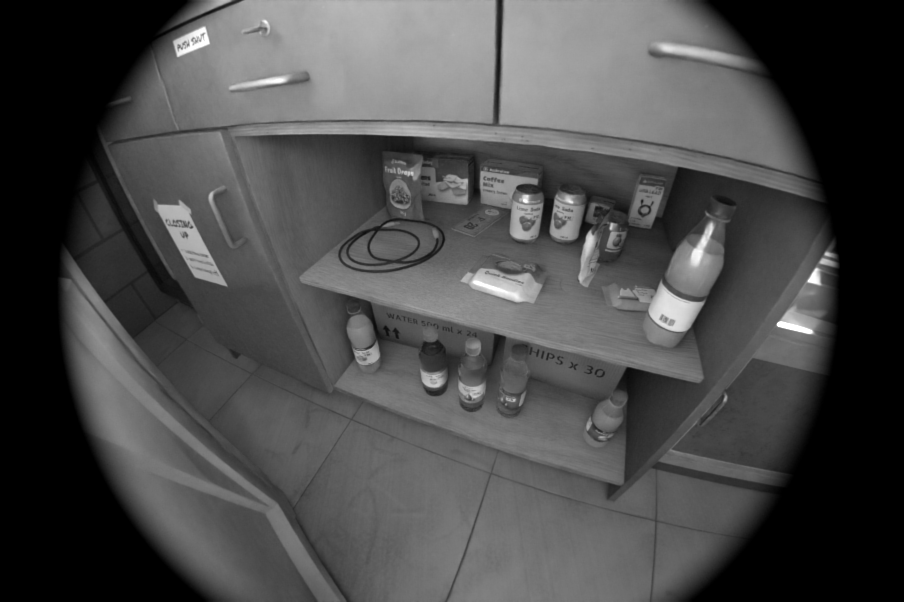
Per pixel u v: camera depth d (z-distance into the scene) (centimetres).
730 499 62.4
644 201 69.5
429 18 24.1
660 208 77.8
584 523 63.7
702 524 59.5
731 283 38.6
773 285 29.0
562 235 67.0
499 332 50.7
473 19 23.1
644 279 58.7
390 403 77.8
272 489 61.5
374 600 53.6
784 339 37.1
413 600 53.8
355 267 64.4
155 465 27.9
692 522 60.3
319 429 83.8
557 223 66.3
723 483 65.4
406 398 78.8
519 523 64.9
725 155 21.9
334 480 73.2
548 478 72.3
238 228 52.7
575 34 21.3
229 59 32.7
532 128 28.7
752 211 35.4
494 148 85.5
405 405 77.3
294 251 60.0
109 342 28.0
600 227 53.4
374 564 59.1
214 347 107.4
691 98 20.7
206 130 43.2
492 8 22.1
